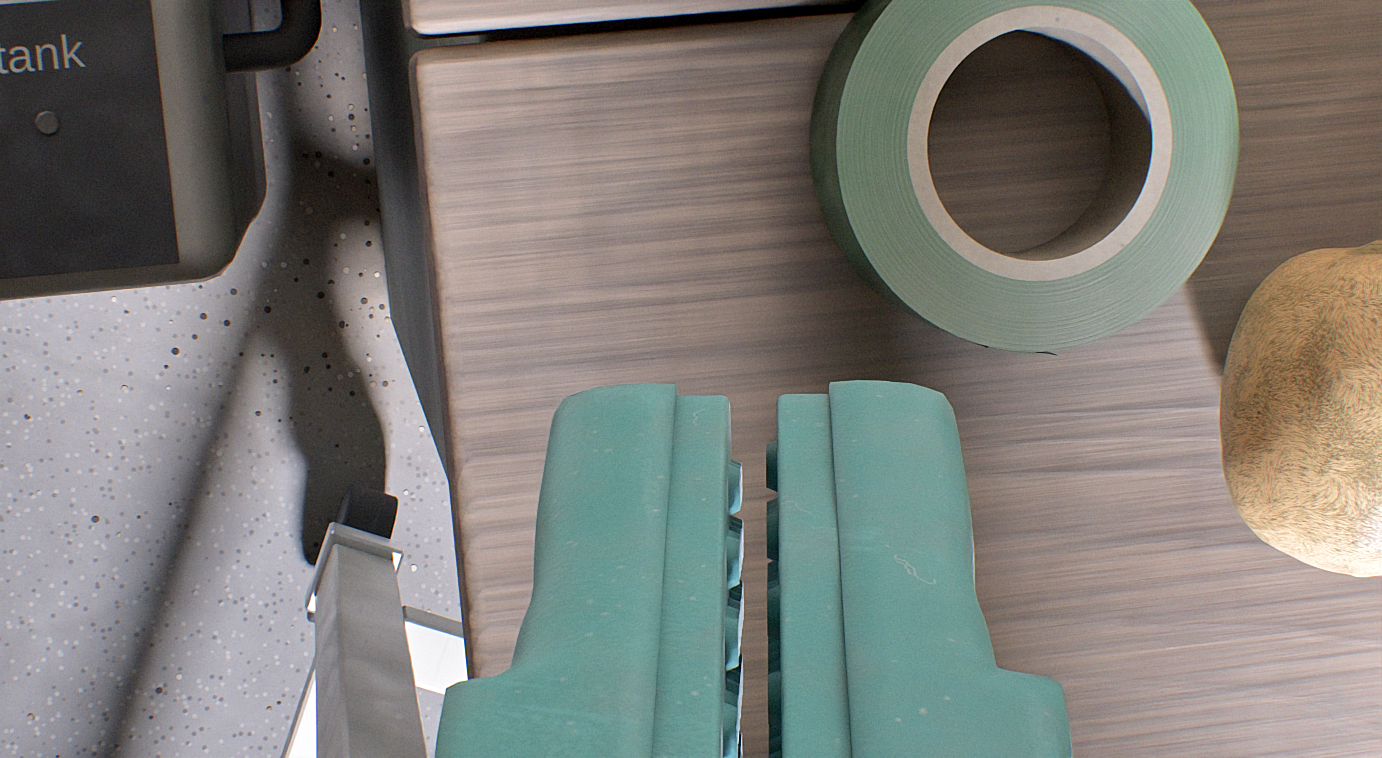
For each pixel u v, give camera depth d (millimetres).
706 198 363
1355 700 390
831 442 142
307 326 1169
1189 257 356
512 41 358
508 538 365
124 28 627
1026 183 371
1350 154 379
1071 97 370
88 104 627
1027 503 377
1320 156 378
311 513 1180
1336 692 389
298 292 1167
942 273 351
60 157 628
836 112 347
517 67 356
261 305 1165
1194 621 384
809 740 115
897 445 140
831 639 123
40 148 627
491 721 116
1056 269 353
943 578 128
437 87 355
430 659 991
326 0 1152
